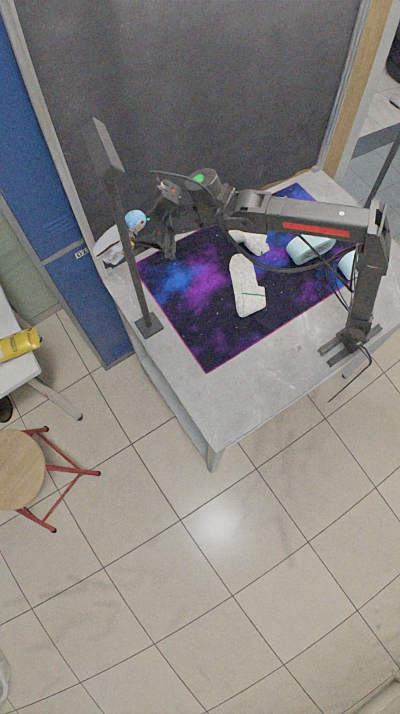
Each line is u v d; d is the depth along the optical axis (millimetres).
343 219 655
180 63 698
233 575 1609
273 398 1013
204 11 608
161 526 1683
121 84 666
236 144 998
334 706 1372
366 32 1159
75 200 827
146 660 1467
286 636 1508
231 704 1392
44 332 2005
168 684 1427
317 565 1620
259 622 1533
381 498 1720
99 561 1624
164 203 716
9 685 1383
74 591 1571
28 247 982
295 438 1823
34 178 817
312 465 1779
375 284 770
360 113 1690
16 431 1375
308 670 1446
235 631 1519
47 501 1711
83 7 489
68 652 1466
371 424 1845
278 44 765
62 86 600
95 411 1863
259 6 641
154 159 891
